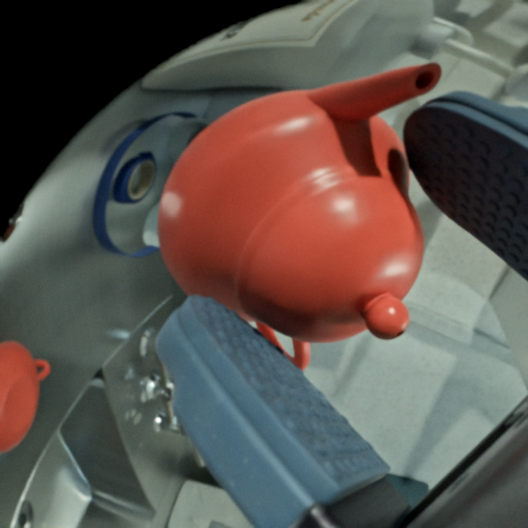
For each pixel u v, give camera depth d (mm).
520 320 340
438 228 347
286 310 58
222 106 161
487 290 418
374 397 578
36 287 96
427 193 65
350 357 508
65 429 313
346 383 550
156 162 158
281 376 57
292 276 51
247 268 51
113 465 390
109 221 151
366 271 55
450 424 636
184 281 54
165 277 319
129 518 480
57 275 118
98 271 176
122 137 79
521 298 347
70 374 193
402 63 162
